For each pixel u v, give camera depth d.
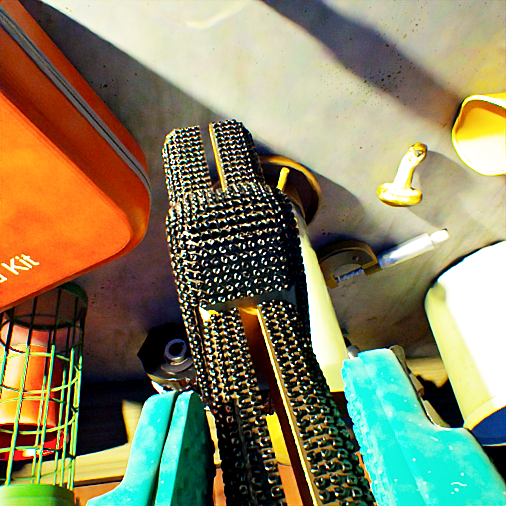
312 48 0.318
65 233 0.294
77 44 0.290
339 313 0.594
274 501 0.082
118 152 0.292
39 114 0.236
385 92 0.354
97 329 0.533
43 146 0.245
